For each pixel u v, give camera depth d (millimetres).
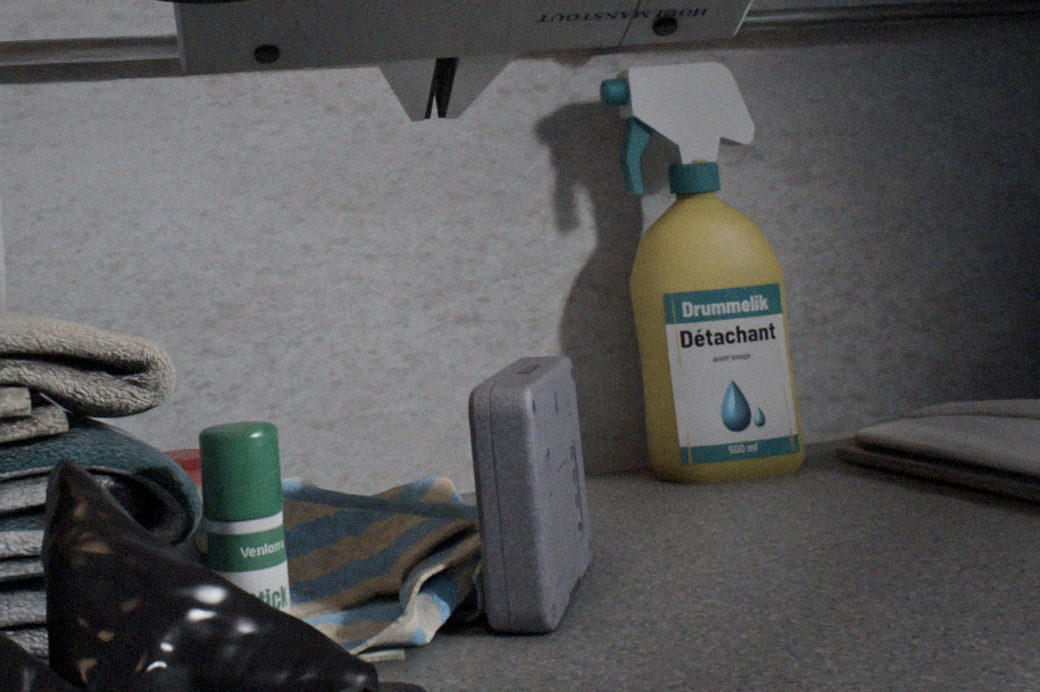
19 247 838
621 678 520
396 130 914
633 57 969
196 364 857
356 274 892
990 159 1037
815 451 932
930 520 720
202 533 673
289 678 387
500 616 580
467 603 627
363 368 885
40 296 838
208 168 876
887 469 855
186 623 388
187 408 852
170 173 869
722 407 864
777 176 986
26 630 536
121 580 392
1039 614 554
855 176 1003
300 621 401
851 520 734
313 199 892
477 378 904
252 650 389
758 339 873
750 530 730
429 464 888
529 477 581
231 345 864
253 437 517
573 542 645
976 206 1027
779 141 990
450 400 897
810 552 676
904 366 992
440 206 914
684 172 897
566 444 658
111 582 391
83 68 864
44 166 849
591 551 714
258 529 513
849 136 1007
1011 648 517
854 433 973
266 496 516
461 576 605
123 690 375
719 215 889
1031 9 1031
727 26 350
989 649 518
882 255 1000
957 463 799
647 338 883
